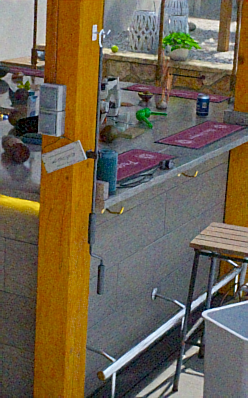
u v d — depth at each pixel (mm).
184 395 3903
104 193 3302
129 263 3992
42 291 3322
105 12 9869
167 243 4319
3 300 3538
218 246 3762
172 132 4475
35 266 3440
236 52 5684
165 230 4273
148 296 4225
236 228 4003
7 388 3610
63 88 3097
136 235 4009
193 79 8321
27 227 3423
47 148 3197
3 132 4261
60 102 3093
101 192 3302
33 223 3408
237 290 4362
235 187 4860
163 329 3998
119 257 3897
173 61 8365
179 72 8369
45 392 3402
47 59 3130
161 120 4737
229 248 3746
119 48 9249
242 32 4683
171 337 4451
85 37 3080
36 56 6327
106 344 3921
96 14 3120
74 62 3085
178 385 3985
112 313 3925
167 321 4057
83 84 3118
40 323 3353
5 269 3504
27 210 3409
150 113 4725
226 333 3378
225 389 3425
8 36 8542
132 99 5257
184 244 4503
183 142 4262
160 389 3941
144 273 4146
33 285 3460
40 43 9030
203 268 4781
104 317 3863
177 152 4084
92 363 3833
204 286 4836
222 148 4238
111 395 3684
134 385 3963
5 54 8546
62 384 3361
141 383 3983
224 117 4776
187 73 8336
